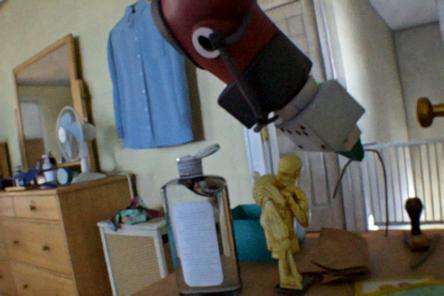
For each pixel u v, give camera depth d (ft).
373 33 13.859
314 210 10.015
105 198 6.103
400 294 0.982
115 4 6.550
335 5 9.209
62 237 5.436
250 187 5.308
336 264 1.248
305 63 1.163
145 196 6.645
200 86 5.616
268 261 1.549
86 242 5.682
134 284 5.317
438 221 8.162
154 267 4.993
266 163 5.108
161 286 1.435
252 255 1.583
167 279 1.508
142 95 5.716
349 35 10.090
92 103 7.265
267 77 1.132
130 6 5.868
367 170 10.020
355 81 9.946
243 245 1.599
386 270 1.230
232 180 5.478
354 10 11.266
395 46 19.728
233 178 5.463
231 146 5.416
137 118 5.893
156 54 5.497
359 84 10.342
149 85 5.631
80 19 7.233
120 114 6.163
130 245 5.240
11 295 7.235
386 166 12.749
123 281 5.470
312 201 10.047
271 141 5.198
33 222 6.002
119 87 6.112
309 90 1.191
